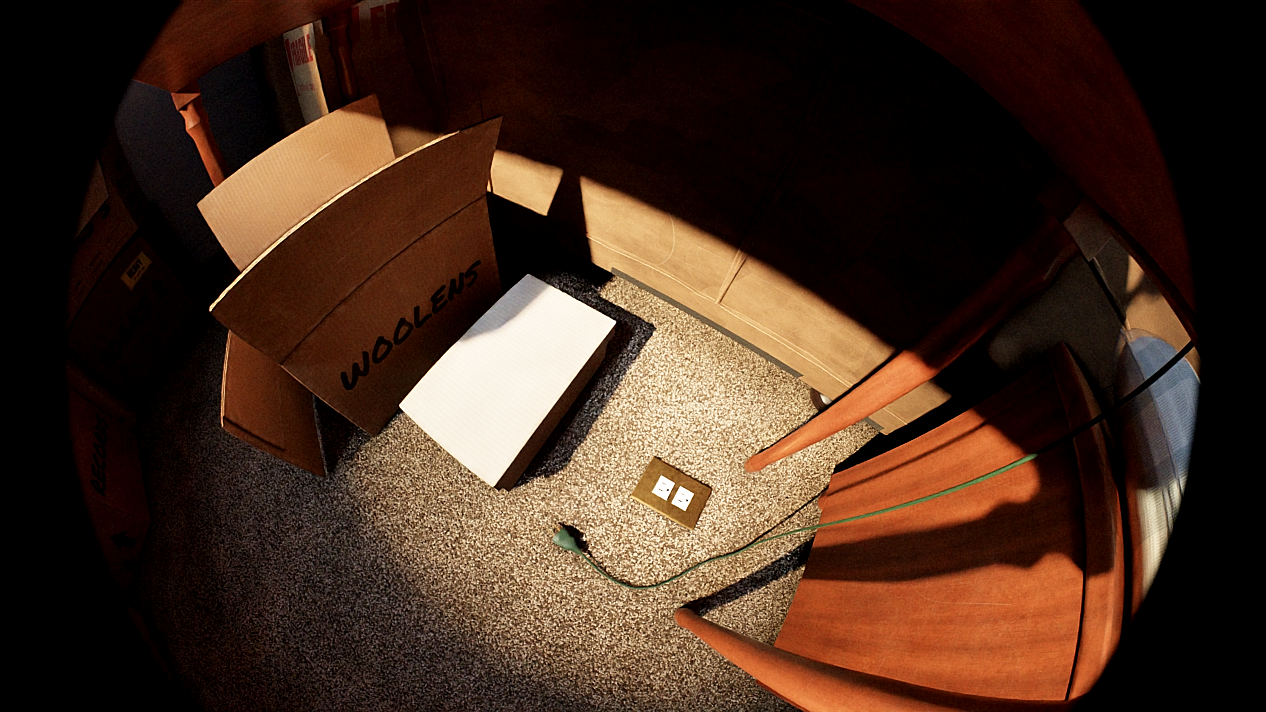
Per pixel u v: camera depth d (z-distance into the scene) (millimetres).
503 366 475
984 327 169
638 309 745
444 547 414
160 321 287
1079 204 61
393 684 253
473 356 475
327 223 214
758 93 282
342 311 320
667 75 315
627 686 338
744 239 456
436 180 330
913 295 348
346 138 385
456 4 295
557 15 286
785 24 199
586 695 320
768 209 395
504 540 444
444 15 317
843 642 248
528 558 438
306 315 259
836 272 409
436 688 275
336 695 196
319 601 290
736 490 549
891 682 84
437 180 331
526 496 492
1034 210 154
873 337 440
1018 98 53
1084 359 168
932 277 312
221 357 441
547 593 408
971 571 157
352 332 350
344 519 385
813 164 315
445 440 398
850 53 187
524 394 457
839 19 165
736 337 616
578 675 339
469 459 392
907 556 253
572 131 451
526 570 426
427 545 406
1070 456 102
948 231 257
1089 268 119
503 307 533
